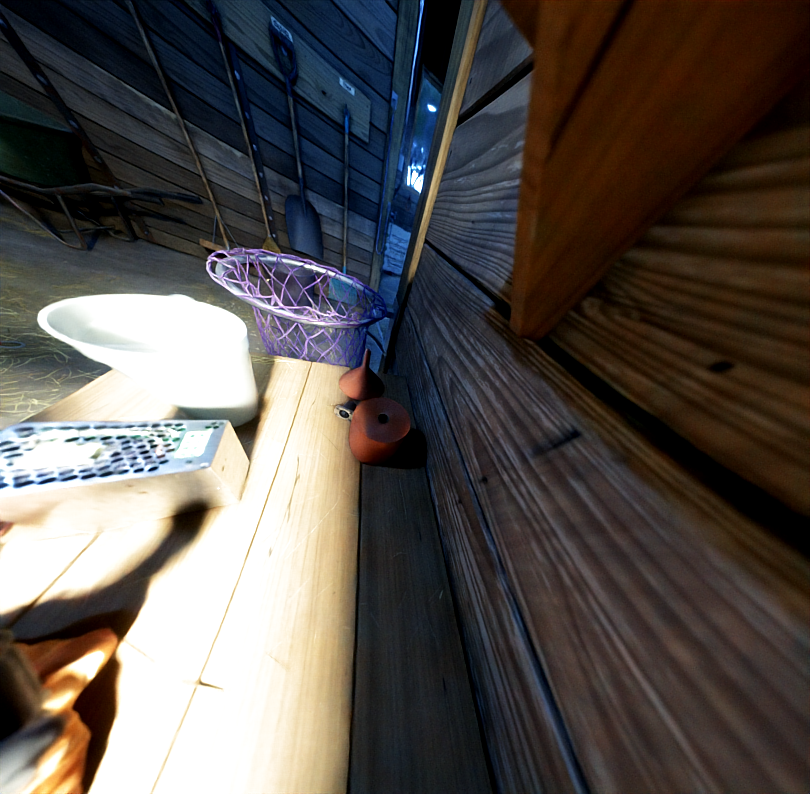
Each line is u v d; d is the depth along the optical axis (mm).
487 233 286
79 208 1912
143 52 1478
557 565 161
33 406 941
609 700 133
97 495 171
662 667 115
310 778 179
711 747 104
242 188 1883
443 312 402
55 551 211
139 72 1519
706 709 105
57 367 1070
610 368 138
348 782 191
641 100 91
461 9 415
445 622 262
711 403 103
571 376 161
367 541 289
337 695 203
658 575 115
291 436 356
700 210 115
